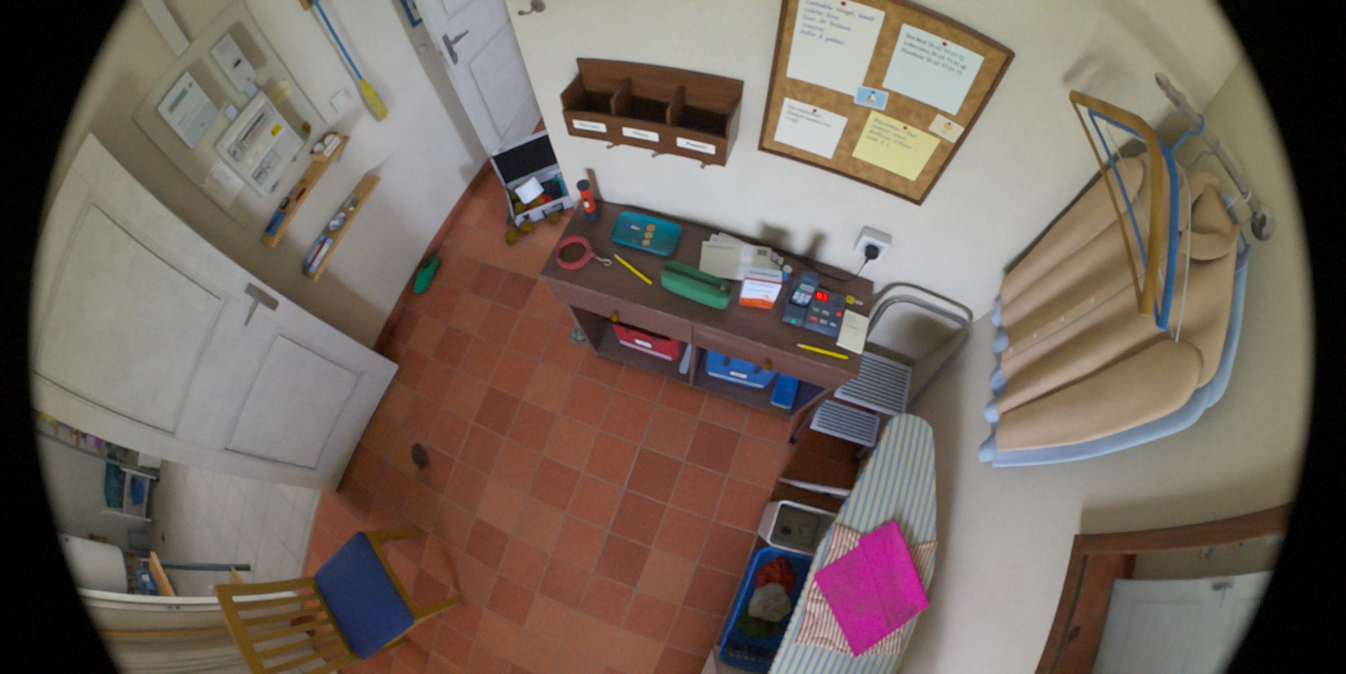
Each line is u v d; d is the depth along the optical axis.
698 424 1.833
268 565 1.513
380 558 1.255
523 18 0.681
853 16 0.485
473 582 1.584
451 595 1.555
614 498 1.727
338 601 1.105
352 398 1.690
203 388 0.830
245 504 1.646
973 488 0.845
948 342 1.246
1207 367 0.194
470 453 1.805
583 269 1.184
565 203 2.234
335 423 1.625
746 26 0.592
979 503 0.794
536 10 0.651
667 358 1.811
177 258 0.611
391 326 2.037
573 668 1.442
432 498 1.725
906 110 0.606
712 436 1.812
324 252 1.349
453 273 2.161
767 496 1.709
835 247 1.087
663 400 1.876
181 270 0.645
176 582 1.276
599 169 1.134
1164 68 0.191
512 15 0.676
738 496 1.714
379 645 1.076
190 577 1.340
